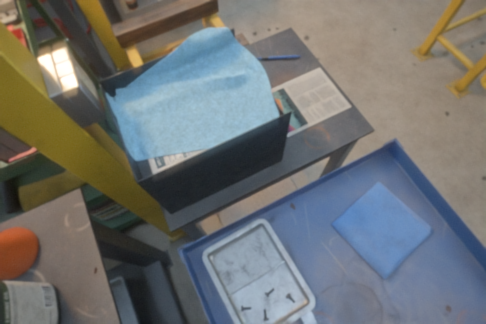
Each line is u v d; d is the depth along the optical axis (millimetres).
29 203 1065
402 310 616
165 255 1459
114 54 1902
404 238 668
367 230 679
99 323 617
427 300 622
